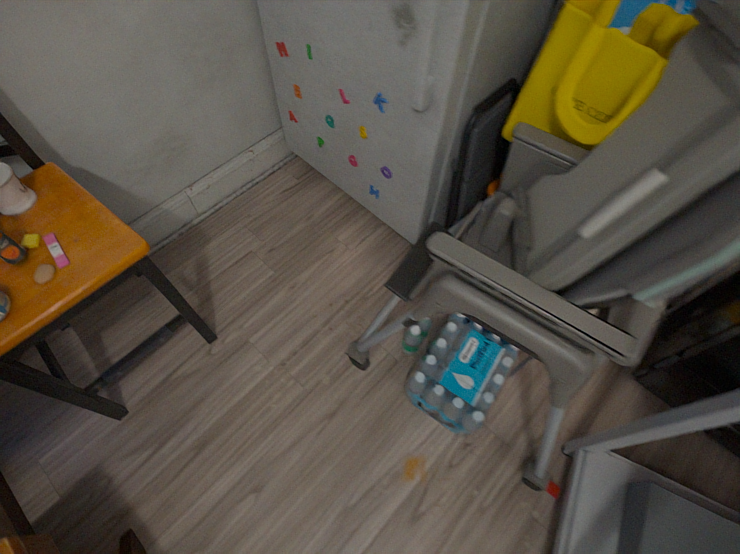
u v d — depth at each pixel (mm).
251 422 1330
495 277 701
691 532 993
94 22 1046
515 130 884
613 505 1106
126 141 1303
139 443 1291
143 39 1156
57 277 891
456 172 1265
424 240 1196
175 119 1381
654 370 1272
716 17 570
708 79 584
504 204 826
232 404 1356
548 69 859
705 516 1011
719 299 1227
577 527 1079
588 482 1132
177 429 1314
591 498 1113
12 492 1216
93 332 1467
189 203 1631
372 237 1702
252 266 1619
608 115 810
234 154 1672
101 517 1190
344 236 1701
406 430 1330
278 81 1487
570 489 1142
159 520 1190
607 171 708
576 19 781
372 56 1070
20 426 1306
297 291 1569
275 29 1297
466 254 722
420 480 1259
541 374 1433
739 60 510
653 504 1021
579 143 894
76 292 877
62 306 868
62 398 1062
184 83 1326
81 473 1245
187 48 1263
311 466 1271
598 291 612
